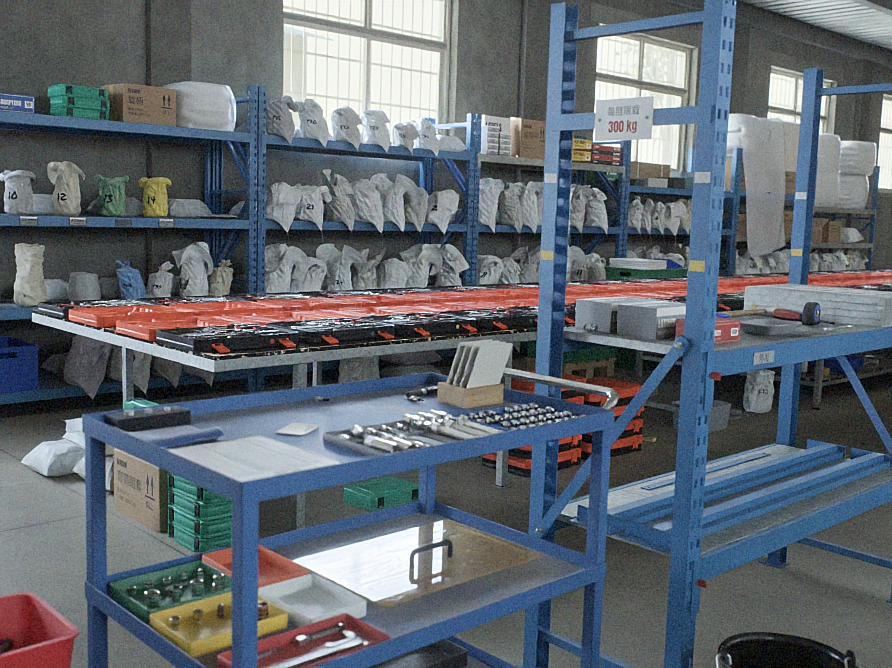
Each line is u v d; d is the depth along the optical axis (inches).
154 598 70.70
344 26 305.68
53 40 241.95
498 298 219.56
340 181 274.87
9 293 241.48
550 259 99.58
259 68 282.43
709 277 86.90
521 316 176.35
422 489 96.72
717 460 128.68
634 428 206.03
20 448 194.19
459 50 334.85
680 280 292.69
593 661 82.22
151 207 239.20
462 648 92.97
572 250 342.19
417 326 159.77
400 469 64.49
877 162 568.37
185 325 154.38
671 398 270.36
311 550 85.65
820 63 508.90
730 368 90.80
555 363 102.65
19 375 219.11
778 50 478.67
